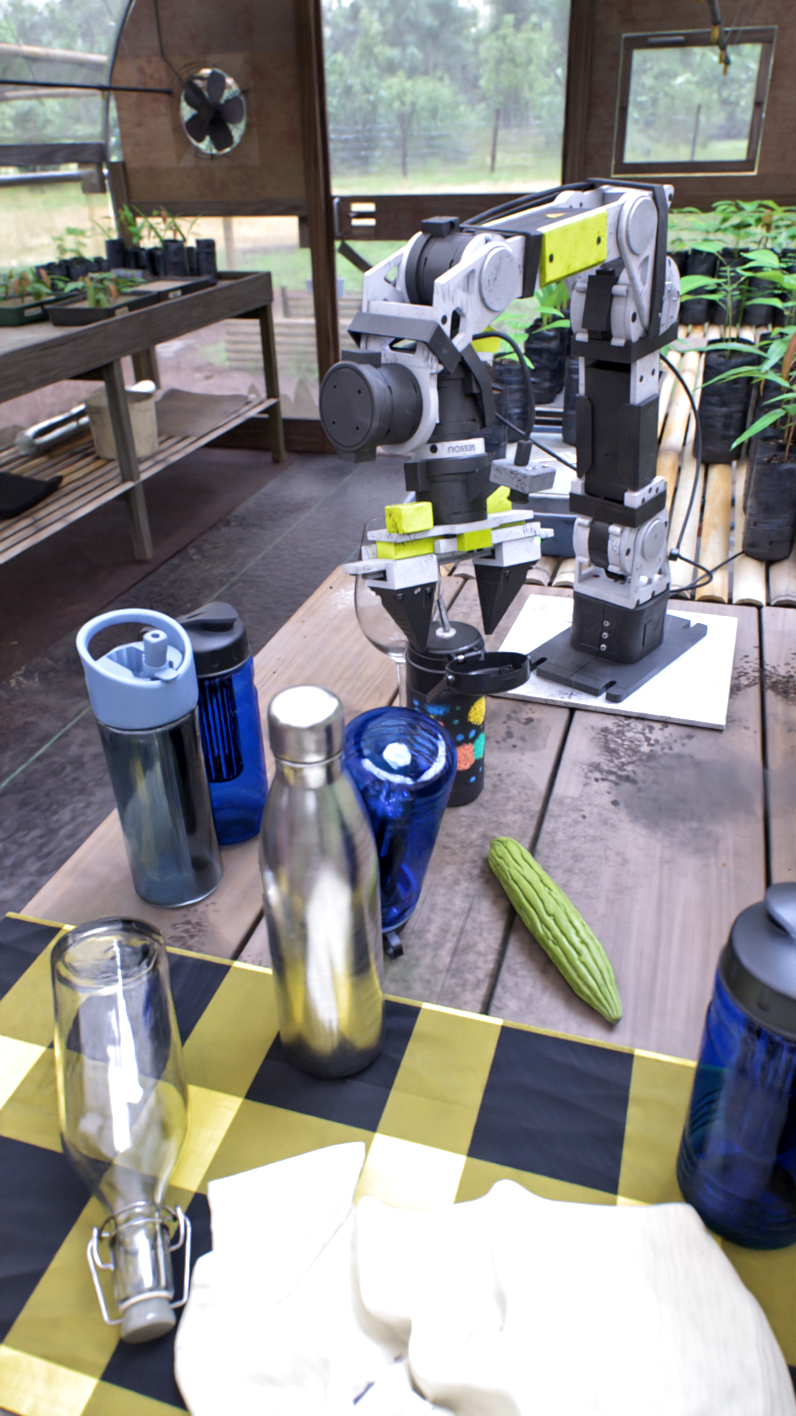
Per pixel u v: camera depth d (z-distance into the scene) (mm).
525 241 702
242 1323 484
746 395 1656
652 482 949
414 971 693
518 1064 619
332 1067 601
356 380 662
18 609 3194
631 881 770
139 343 3300
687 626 1127
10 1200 548
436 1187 548
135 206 4367
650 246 804
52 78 8563
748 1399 440
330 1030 584
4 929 739
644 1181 548
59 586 3352
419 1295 462
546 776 899
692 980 679
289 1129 583
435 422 696
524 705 1011
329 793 513
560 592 1257
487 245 670
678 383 2293
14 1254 522
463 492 739
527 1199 529
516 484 702
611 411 907
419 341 659
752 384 1659
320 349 4444
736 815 840
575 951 663
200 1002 671
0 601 3255
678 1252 502
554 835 823
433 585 752
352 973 565
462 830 832
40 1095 609
